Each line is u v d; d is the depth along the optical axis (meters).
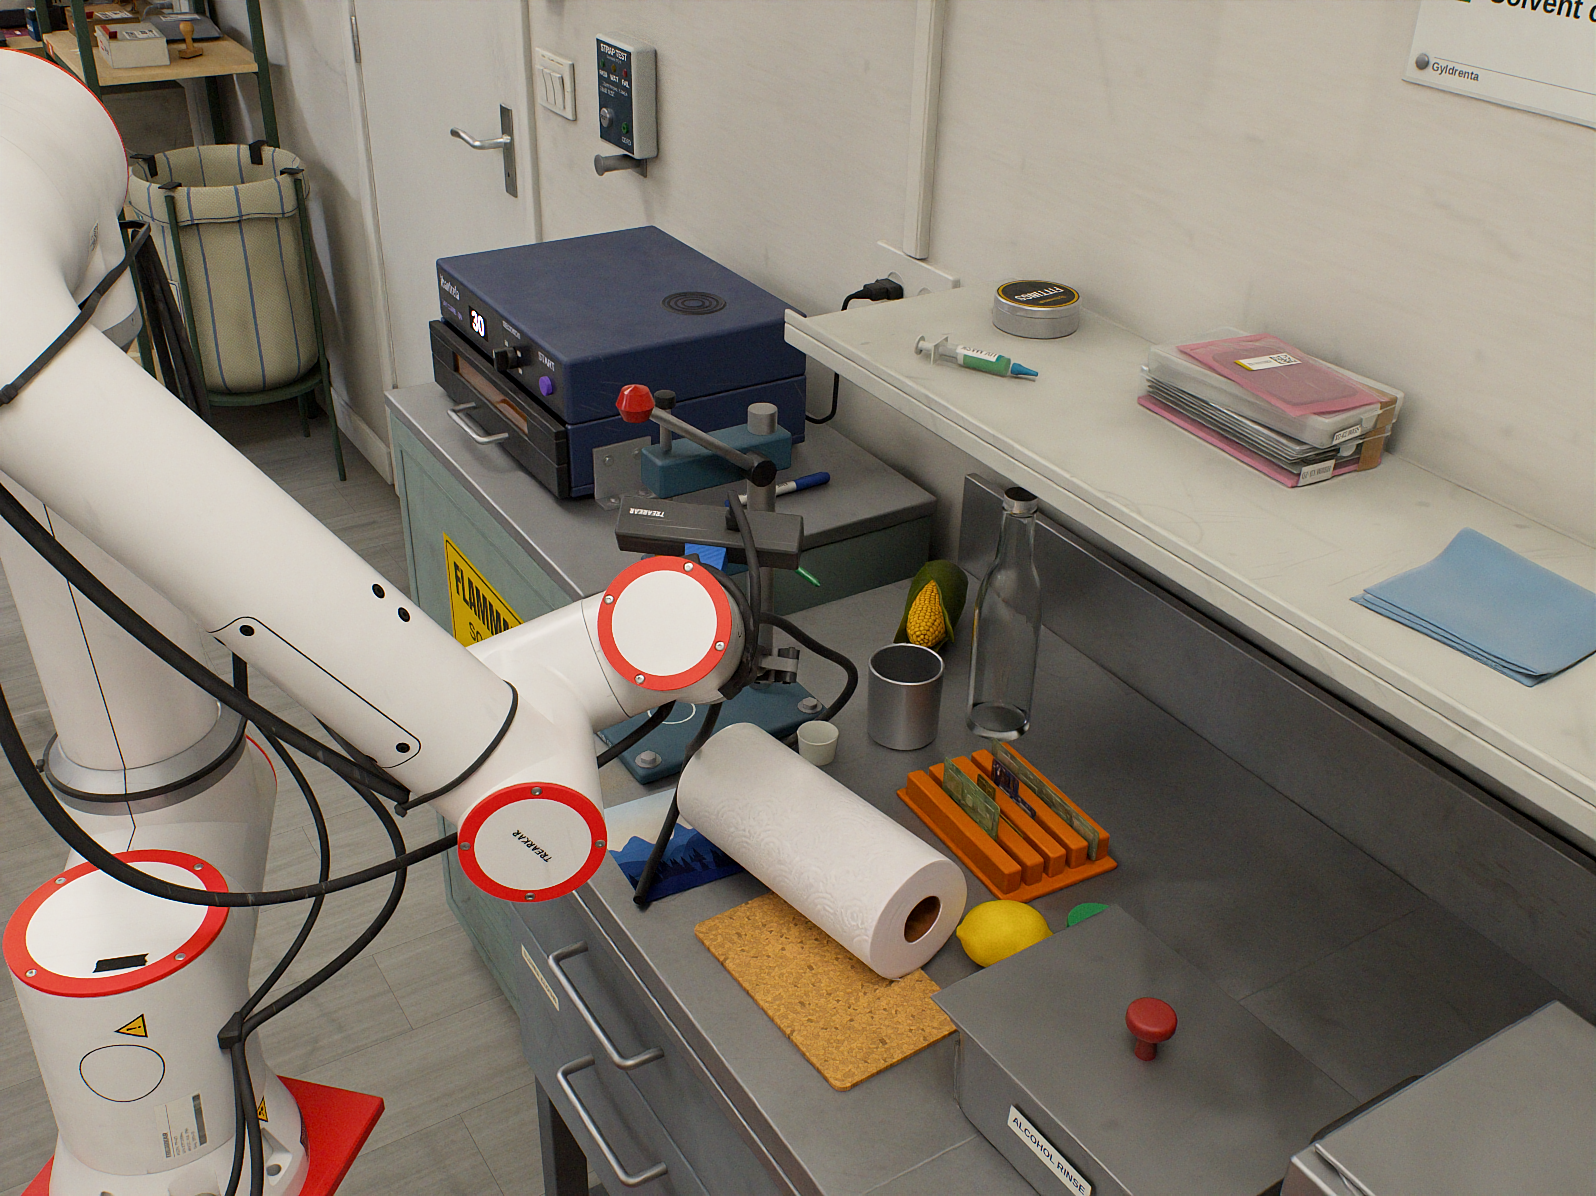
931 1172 1.040
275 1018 2.297
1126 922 1.110
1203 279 1.379
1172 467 1.217
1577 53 1.039
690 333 1.714
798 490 1.766
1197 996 1.049
